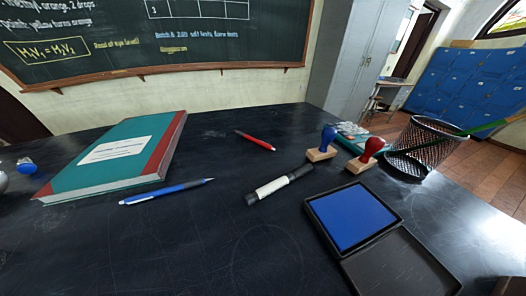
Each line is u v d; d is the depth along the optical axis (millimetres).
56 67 929
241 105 1788
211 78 1467
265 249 136
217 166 240
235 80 1563
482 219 148
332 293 106
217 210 171
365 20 1140
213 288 110
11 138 1277
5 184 170
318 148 252
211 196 189
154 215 163
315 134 340
